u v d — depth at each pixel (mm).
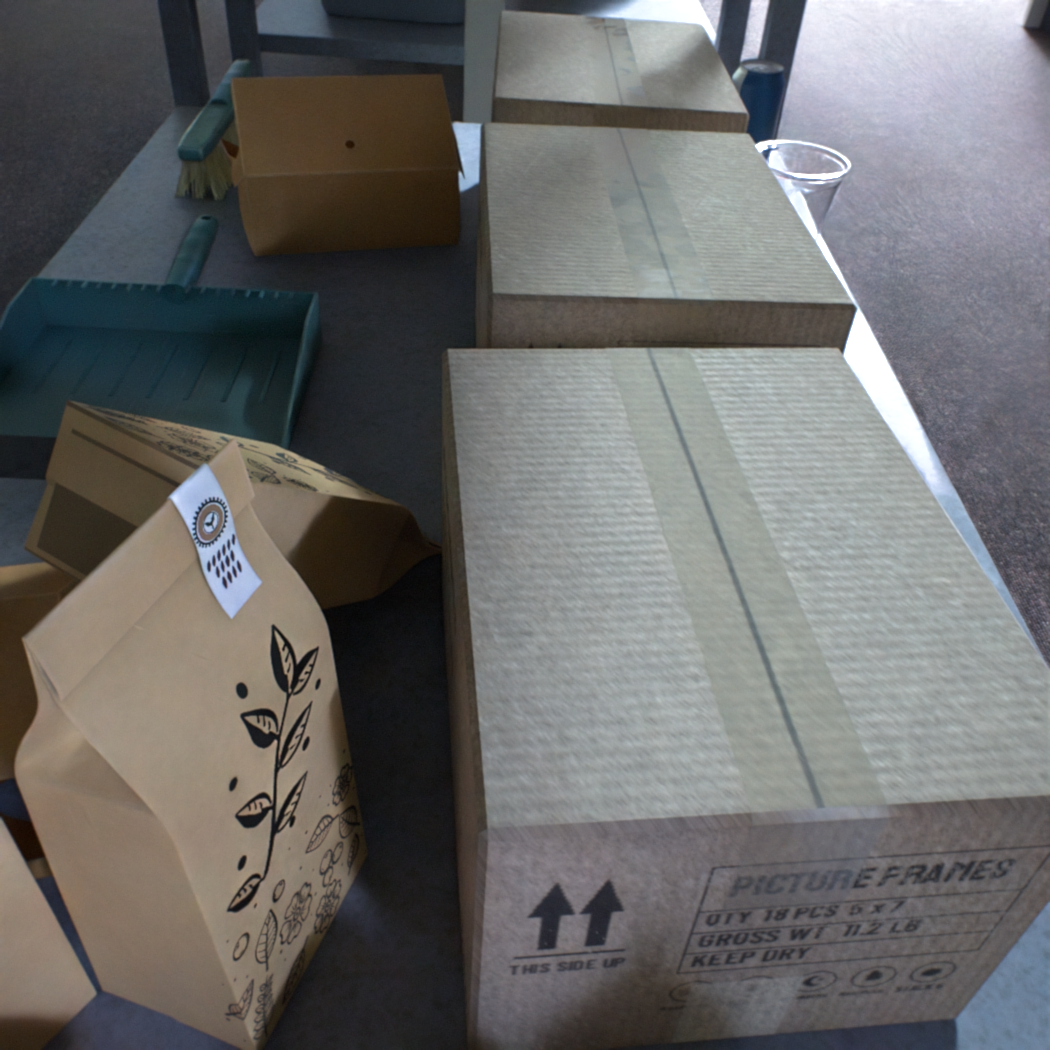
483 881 336
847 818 332
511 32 1031
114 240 1012
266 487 480
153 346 857
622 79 931
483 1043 421
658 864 339
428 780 543
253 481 472
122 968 419
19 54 2072
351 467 750
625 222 684
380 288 968
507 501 445
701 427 499
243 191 961
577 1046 434
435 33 1659
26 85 1931
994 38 2666
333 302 941
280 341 876
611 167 760
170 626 333
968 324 1412
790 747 350
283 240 1001
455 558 441
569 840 323
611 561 419
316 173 967
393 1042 438
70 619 289
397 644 617
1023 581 999
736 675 374
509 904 346
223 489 350
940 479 783
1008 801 339
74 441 487
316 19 1680
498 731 348
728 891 356
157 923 375
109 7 2381
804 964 403
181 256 874
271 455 580
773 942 387
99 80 1979
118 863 352
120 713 312
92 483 482
